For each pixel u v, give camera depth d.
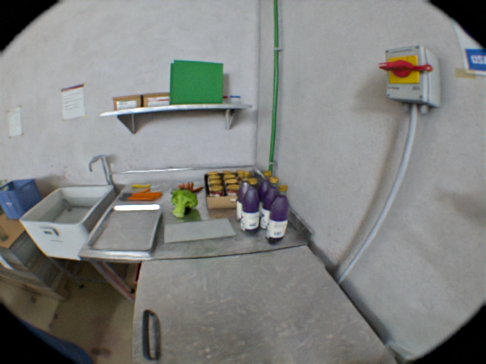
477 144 0.157
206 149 1.358
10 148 0.897
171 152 1.314
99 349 0.457
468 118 0.162
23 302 0.509
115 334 0.645
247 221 0.776
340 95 0.490
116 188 1.340
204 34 0.946
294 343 0.261
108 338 0.587
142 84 1.043
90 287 1.013
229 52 1.052
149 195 1.115
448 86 0.177
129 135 1.187
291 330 0.303
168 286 0.440
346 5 0.283
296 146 0.819
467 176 0.184
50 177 1.145
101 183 1.291
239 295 0.428
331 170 0.597
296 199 0.861
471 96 0.139
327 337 0.265
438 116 0.223
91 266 1.253
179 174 1.403
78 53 0.770
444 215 0.229
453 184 0.214
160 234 0.766
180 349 0.235
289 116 0.844
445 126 0.214
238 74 1.145
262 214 0.806
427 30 0.140
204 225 0.851
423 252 0.261
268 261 0.567
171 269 0.511
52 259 0.798
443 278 0.190
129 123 1.083
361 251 0.411
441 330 0.111
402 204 0.336
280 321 0.335
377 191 0.411
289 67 0.747
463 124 0.176
